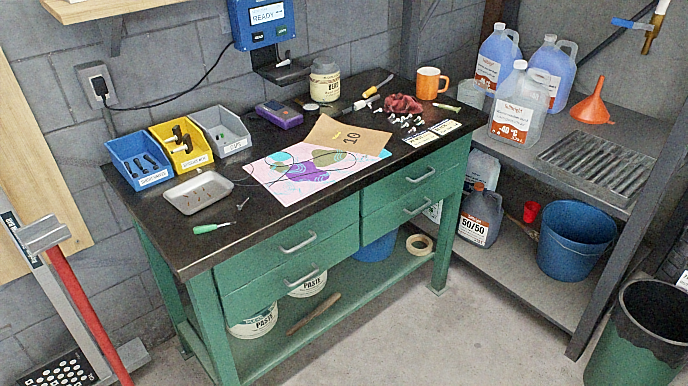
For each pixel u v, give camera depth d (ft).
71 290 3.513
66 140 4.264
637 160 5.260
